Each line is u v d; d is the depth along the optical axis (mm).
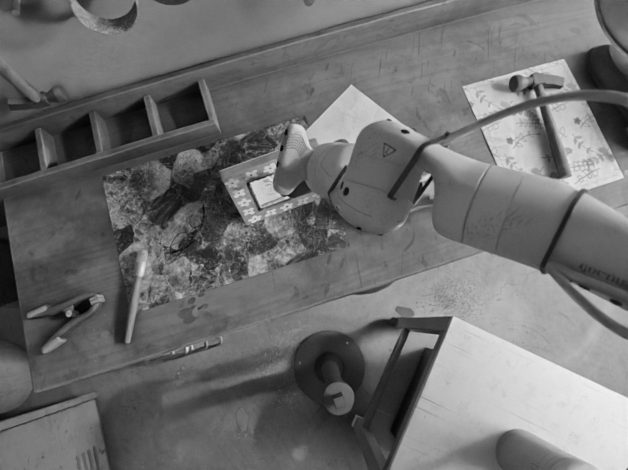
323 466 1303
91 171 861
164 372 1370
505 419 764
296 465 1305
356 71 906
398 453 755
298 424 1331
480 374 782
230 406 1345
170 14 691
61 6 609
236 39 800
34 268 822
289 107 889
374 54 914
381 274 810
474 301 1407
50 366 781
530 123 874
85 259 824
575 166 852
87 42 691
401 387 1144
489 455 751
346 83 900
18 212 847
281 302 801
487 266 1431
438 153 317
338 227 830
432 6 856
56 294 810
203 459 1312
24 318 801
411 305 1407
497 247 299
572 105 881
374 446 971
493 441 756
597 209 258
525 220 277
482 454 752
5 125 808
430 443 757
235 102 894
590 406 766
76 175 857
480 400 772
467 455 752
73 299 784
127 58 757
